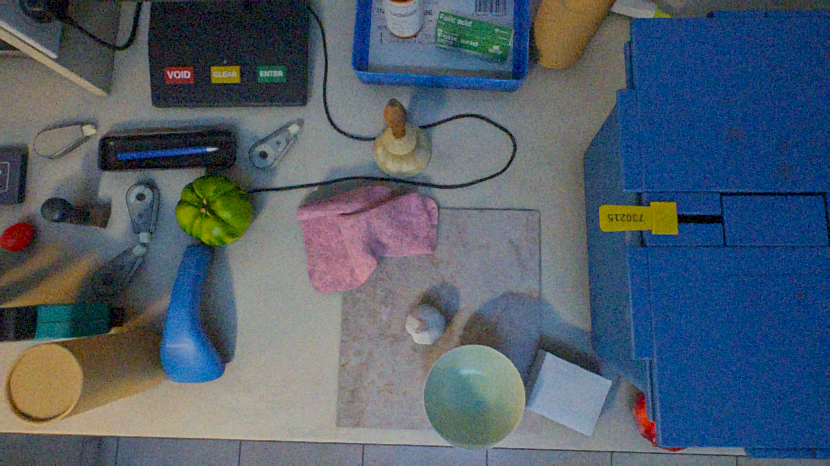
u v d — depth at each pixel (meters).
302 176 0.610
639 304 0.335
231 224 0.546
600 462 1.404
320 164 0.612
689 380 0.327
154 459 1.416
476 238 0.593
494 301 0.582
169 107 0.617
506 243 0.592
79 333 0.520
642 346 0.331
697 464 1.401
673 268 0.338
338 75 0.629
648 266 0.339
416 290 0.584
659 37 0.363
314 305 0.586
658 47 0.362
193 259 0.556
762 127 0.352
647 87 0.358
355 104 0.623
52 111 0.625
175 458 1.416
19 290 0.592
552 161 0.610
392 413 0.564
